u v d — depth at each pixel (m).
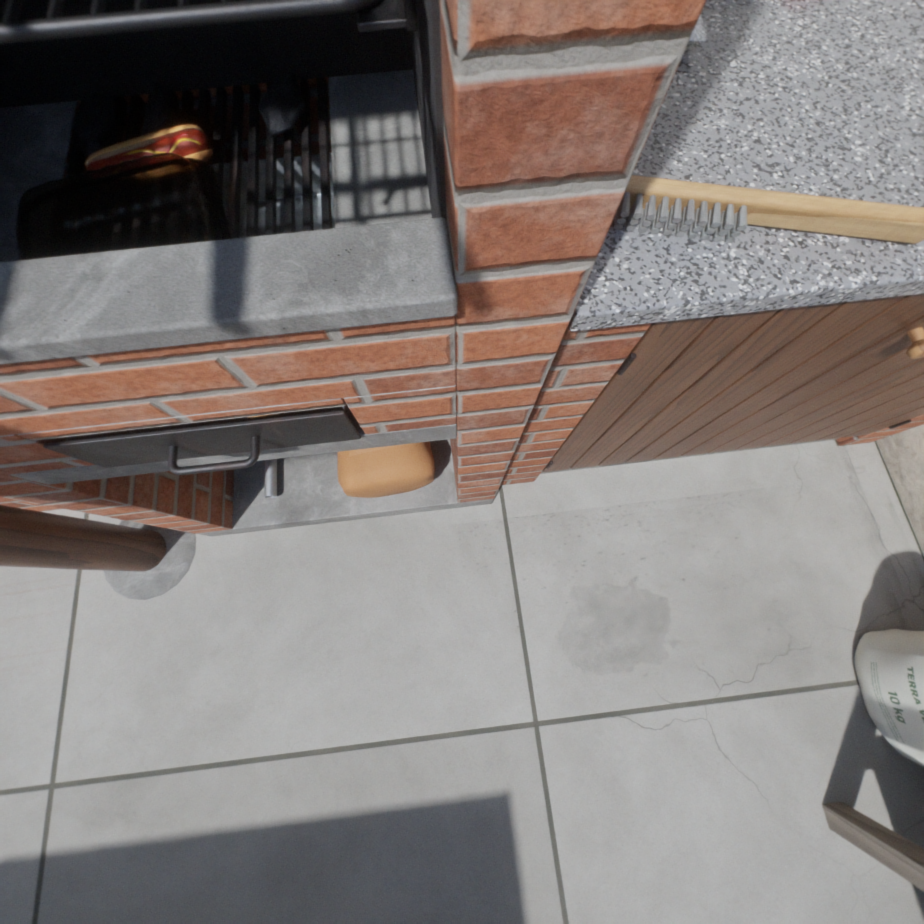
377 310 0.311
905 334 0.599
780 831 1.013
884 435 1.207
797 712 1.083
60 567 0.927
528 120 0.206
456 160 0.222
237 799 1.043
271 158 0.570
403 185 0.555
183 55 0.570
